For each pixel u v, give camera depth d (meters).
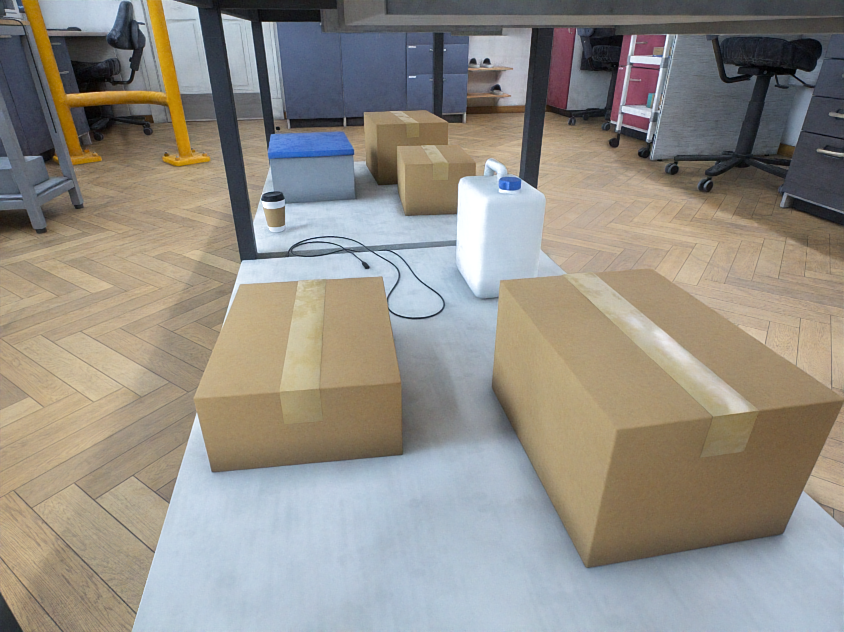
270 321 0.794
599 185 2.799
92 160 3.350
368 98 4.548
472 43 5.090
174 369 1.264
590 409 0.515
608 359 0.569
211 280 1.726
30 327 1.450
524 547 0.580
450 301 1.119
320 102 4.494
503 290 0.743
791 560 0.565
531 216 1.048
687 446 0.496
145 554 0.812
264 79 2.161
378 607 0.520
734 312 1.513
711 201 2.523
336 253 1.413
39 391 1.188
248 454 0.675
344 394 0.651
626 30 0.930
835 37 2.085
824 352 1.321
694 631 0.498
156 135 4.277
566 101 5.032
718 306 1.547
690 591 0.534
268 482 0.667
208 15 1.084
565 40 4.933
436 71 2.265
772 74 2.551
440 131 1.951
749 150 2.750
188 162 3.284
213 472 0.682
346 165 1.763
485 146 3.798
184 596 0.531
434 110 2.337
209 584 0.543
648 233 2.119
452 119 4.822
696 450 0.501
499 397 0.805
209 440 0.657
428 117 2.050
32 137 3.136
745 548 0.578
